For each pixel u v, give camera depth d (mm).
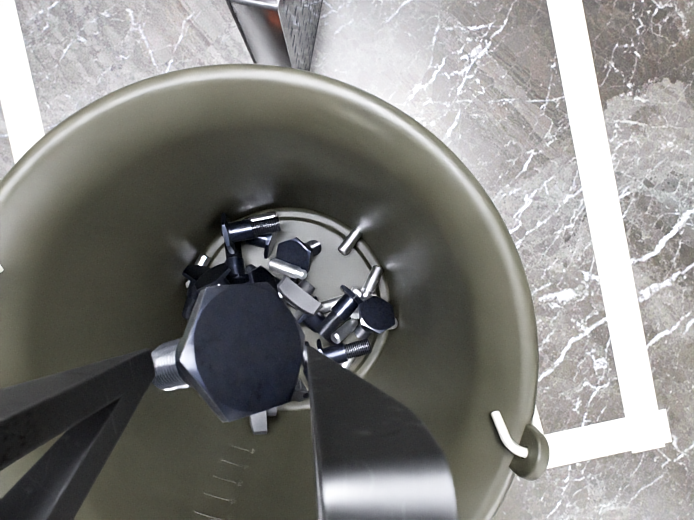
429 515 65
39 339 280
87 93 471
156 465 334
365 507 65
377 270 463
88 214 281
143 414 359
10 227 246
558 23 479
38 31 469
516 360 249
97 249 310
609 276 486
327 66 476
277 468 380
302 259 421
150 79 240
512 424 248
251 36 323
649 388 489
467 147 480
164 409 383
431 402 326
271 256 472
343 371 114
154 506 303
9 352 261
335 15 475
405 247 359
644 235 486
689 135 485
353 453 71
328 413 88
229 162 324
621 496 491
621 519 491
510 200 482
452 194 249
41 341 282
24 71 469
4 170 471
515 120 481
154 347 408
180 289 457
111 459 308
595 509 490
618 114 483
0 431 85
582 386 488
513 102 480
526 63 480
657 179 485
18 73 469
